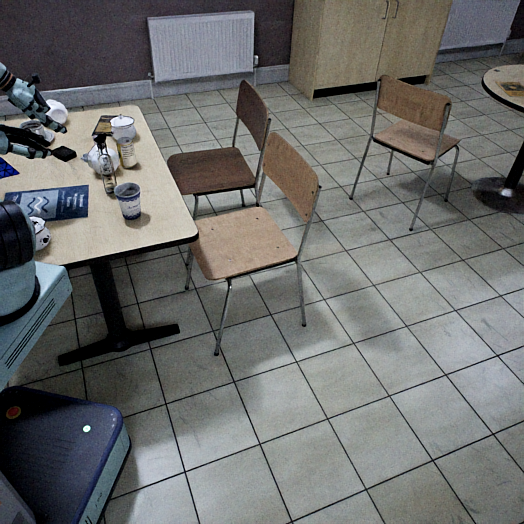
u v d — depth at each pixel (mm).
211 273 1890
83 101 3961
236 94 4270
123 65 3916
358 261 2640
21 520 1252
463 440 1870
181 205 1726
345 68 4137
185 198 3030
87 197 1736
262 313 2326
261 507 1655
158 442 1816
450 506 1681
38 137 1525
